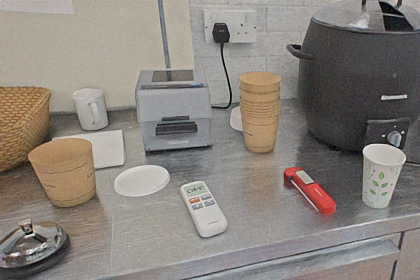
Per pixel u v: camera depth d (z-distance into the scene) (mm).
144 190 694
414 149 922
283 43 1115
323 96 811
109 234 594
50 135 884
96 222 618
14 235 517
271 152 867
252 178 762
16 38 850
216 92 1116
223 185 734
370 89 762
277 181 756
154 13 917
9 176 725
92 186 669
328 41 773
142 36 932
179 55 983
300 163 827
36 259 512
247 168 796
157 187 707
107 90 964
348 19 755
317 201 673
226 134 940
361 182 771
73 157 690
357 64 748
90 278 515
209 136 857
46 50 877
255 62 1113
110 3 876
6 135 694
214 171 779
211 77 1090
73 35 881
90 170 653
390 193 681
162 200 681
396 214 681
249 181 751
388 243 685
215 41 982
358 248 668
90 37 895
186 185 696
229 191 716
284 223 640
